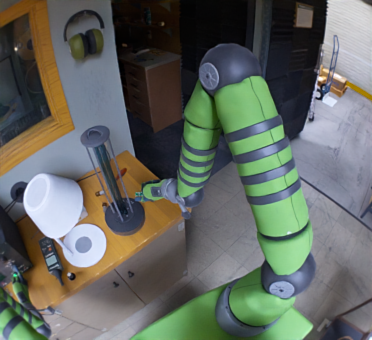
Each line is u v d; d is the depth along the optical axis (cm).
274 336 45.9
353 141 268.1
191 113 44.2
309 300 138.2
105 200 98.2
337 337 98.4
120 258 79.8
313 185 217.2
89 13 63.1
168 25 211.1
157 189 74.1
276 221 36.0
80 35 64.8
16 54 183.7
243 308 44.3
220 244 178.9
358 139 271.7
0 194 76.7
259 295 42.4
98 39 68.9
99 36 68.8
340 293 136.3
